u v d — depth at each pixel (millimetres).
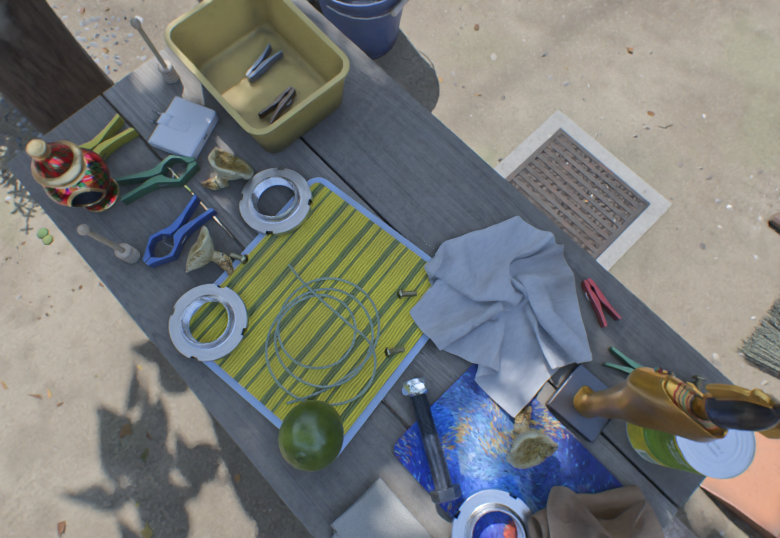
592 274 622
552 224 640
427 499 552
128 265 625
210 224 640
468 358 587
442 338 577
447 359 593
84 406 1106
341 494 553
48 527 1040
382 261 623
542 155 1272
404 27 1381
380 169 661
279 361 587
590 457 560
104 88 1062
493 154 1275
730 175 1259
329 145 671
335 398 578
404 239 631
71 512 1048
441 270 607
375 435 570
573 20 1387
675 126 1297
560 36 1372
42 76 920
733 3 1402
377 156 666
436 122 680
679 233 1217
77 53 972
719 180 1255
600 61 1350
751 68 1344
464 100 1318
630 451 565
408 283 615
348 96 691
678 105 1313
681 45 1364
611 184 1248
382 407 578
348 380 580
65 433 1091
